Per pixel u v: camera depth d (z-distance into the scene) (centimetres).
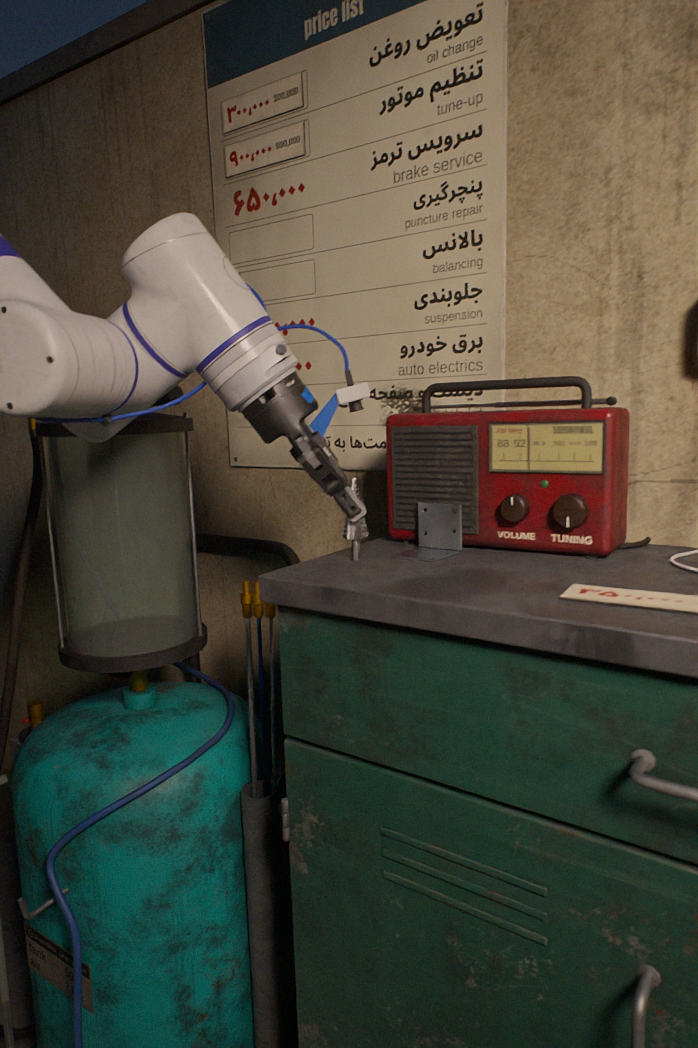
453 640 66.1
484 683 64.9
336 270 106.7
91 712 108.6
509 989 68.4
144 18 120.7
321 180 105.9
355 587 71.1
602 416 76.6
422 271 98.7
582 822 61.5
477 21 89.4
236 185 115.2
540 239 89.5
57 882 90.8
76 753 98.4
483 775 66.5
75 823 92.9
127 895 94.3
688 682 54.8
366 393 78.5
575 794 61.5
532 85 87.4
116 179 132.0
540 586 69.1
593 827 61.0
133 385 74.3
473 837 68.2
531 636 60.3
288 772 81.3
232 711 108.8
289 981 137.7
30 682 176.8
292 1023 122.1
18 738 120.7
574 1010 64.7
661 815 57.5
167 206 125.6
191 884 97.0
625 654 56.0
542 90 86.8
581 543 79.7
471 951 70.3
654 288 82.9
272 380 76.2
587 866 61.9
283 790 116.9
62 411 66.2
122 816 92.5
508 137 89.9
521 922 66.5
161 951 96.4
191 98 118.8
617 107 82.4
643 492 86.9
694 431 82.7
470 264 94.5
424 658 68.3
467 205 93.6
